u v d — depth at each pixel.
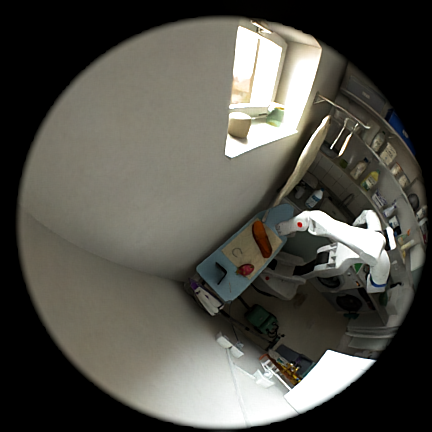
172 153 0.211
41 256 0.051
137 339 0.141
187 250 0.617
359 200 0.936
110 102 0.073
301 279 1.042
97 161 0.116
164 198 0.280
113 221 0.205
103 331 0.091
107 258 0.244
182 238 0.489
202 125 0.206
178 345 0.227
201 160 0.278
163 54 0.058
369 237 0.257
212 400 0.088
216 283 0.791
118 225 0.222
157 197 0.261
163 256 0.473
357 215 1.034
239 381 0.194
